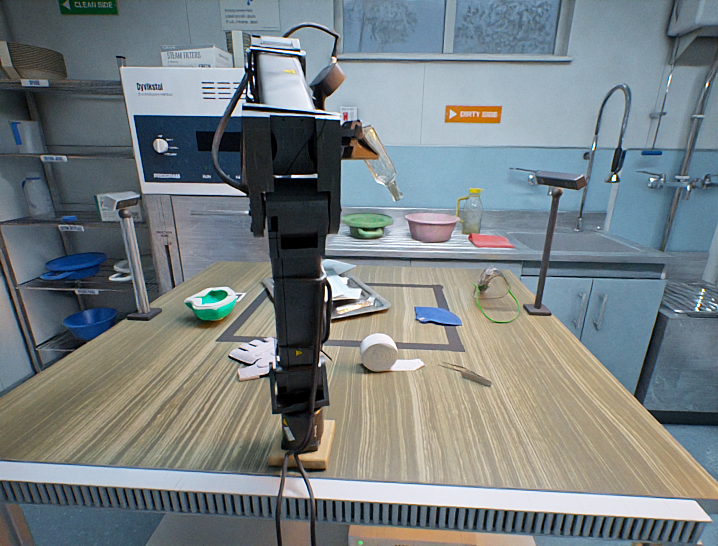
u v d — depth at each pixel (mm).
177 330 926
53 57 1772
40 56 1721
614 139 2025
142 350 832
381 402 674
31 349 2062
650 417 647
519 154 2063
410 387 718
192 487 503
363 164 2107
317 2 1866
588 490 505
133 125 1516
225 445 571
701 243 2188
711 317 1705
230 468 530
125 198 889
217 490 499
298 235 376
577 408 667
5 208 1955
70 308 2380
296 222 360
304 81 406
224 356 814
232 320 984
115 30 1935
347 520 502
